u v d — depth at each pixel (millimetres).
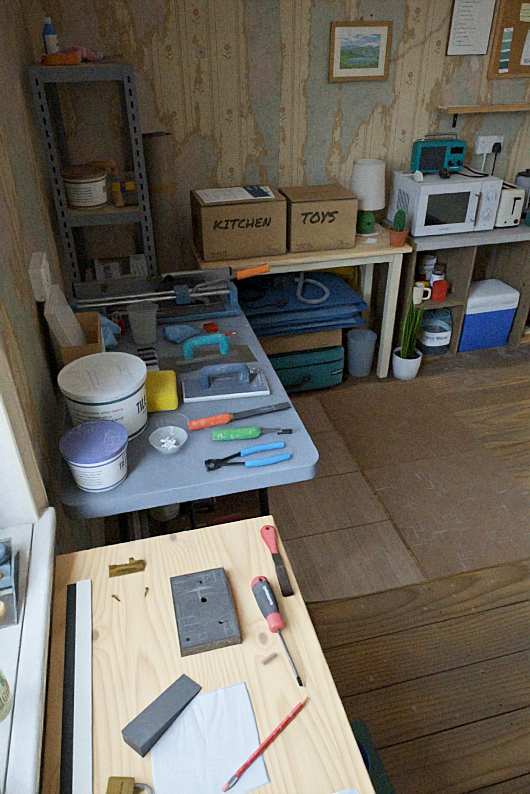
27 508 1092
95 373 1409
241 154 2886
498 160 3244
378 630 1862
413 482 2451
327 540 2182
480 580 2024
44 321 1637
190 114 2733
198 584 1045
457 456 2594
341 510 2315
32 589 980
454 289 3251
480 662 1768
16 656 877
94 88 2581
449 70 2919
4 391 990
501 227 3047
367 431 2757
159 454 1391
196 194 2627
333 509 2320
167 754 820
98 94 2597
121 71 1931
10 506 1080
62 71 1890
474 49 2877
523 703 1660
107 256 2990
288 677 916
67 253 2199
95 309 2043
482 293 3293
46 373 1538
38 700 821
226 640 951
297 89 2790
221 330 1946
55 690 901
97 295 2201
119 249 2986
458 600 1956
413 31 2781
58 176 2051
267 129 2853
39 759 766
